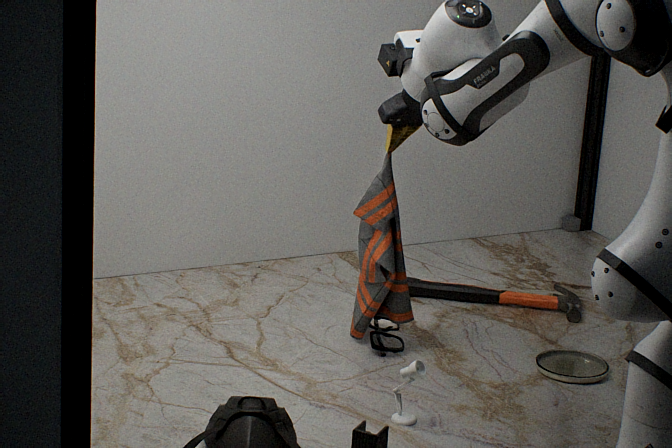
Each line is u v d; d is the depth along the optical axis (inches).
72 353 57.74
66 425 58.49
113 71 109.14
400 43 94.54
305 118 117.22
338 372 99.81
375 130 120.33
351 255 121.70
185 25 110.55
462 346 105.24
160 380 96.97
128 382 96.39
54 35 53.99
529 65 82.92
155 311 107.97
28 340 60.48
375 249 100.73
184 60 111.33
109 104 109.74
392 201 100.22
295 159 117.89
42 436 59.93
